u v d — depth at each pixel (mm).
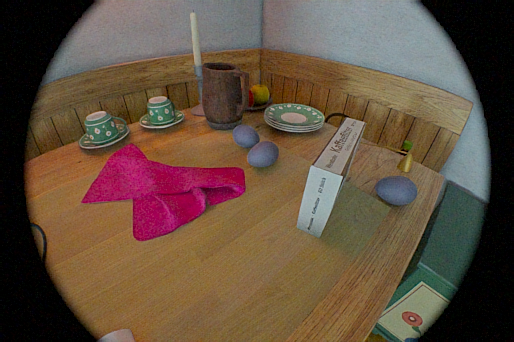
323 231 339
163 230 327
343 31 934
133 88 917
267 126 659
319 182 269
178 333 214
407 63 788
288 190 417
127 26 817
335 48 1002
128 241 308
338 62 962
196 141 566
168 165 454
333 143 311
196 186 391
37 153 741
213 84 543
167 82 1014
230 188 411
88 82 775
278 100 1373
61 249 282
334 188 261
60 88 705
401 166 483
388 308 668
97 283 249
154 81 968
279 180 442
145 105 1002
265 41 1322
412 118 816
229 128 623
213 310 238
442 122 724
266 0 1176
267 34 1285
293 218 359
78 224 325
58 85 694
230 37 1185
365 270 283
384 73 826
